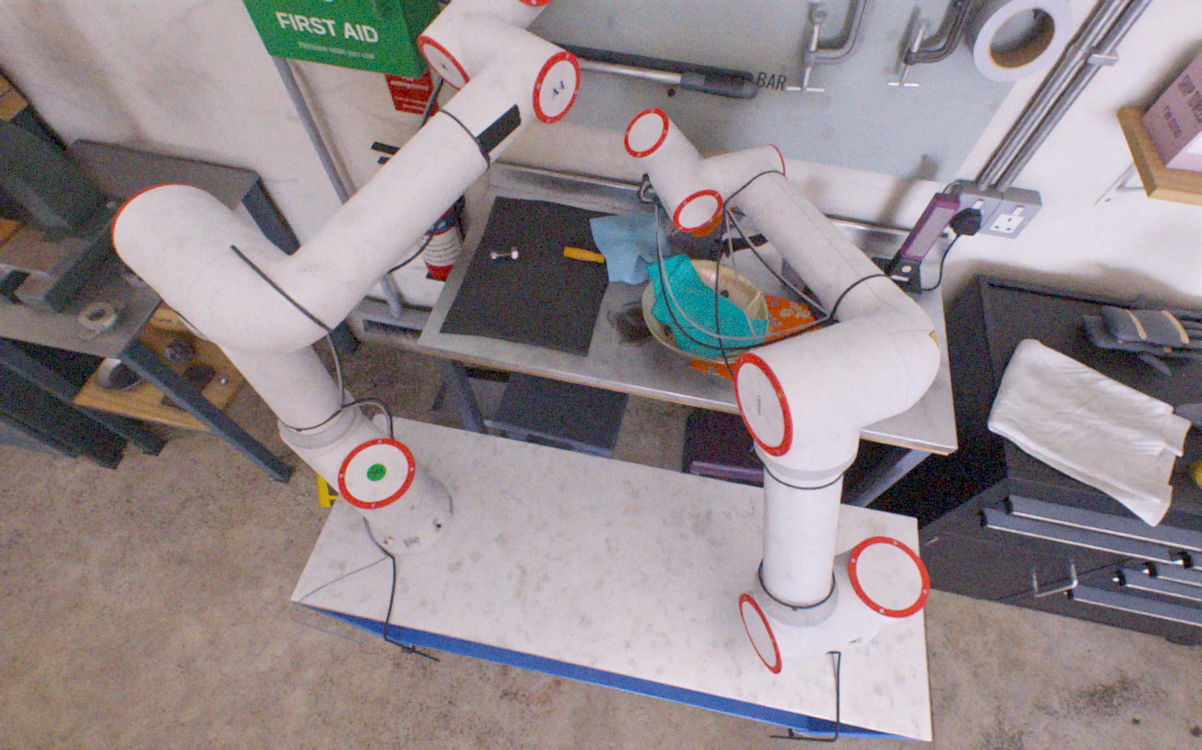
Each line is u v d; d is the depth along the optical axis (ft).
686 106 3.477
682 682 3.163
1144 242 3.766
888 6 2.825
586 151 4.031
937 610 5.634
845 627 2.733
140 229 1.957
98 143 4.957
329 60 3.326
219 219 2.006
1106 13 2.699
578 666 4.661
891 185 3.781
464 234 5.011
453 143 2.045
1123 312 3.707
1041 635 5.553
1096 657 5.472
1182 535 3.401
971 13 2.781
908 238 3.562
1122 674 5.406
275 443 6.257
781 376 1.902
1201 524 3.313
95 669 5.122
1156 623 4.883
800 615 2.584
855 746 5.037
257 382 2.545
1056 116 3.145
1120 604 4.461
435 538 3.440
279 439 6.282
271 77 4.031
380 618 3.270
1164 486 3.288
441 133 2.039
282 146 4.562
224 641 5.271
